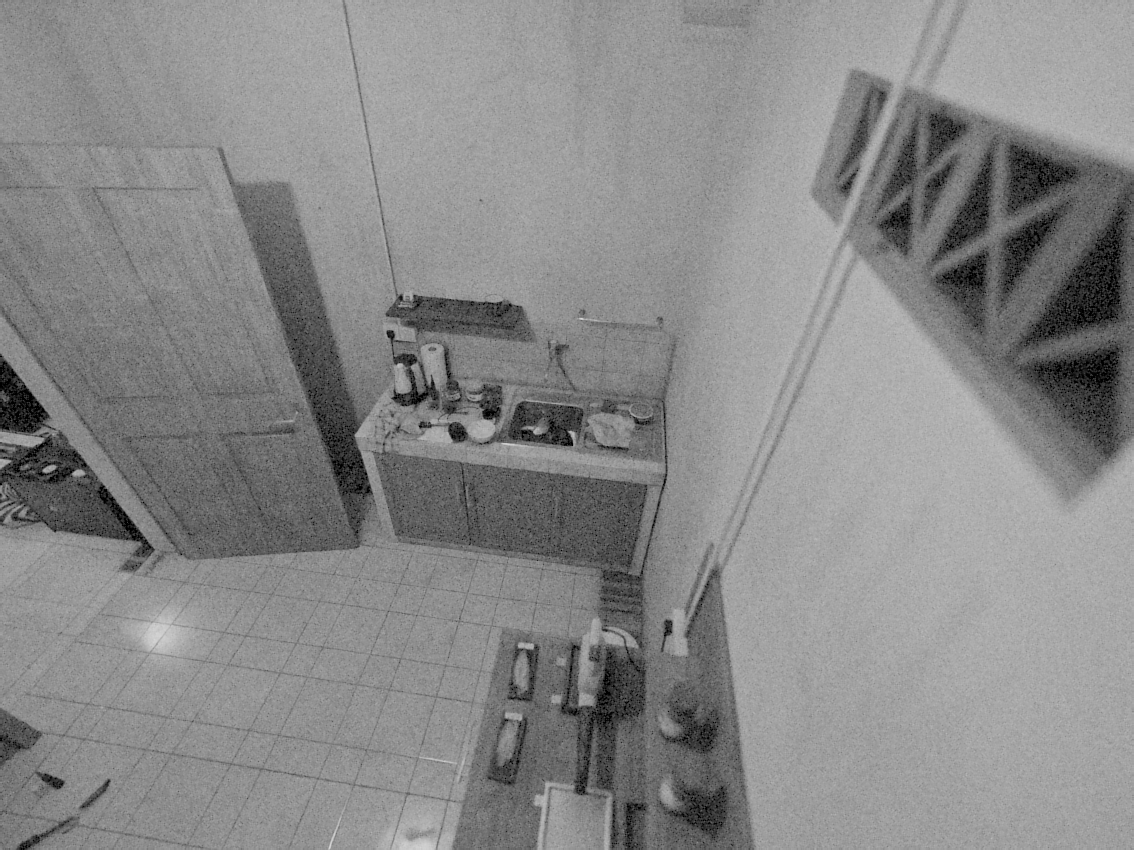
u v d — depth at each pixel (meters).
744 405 1.313
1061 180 0.556
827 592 0.762
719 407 1.584
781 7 1.400
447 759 2.302
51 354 2.097
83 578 2.902
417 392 2.725
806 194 1.042
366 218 2.472
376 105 2.153
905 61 0.638
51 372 2.148
